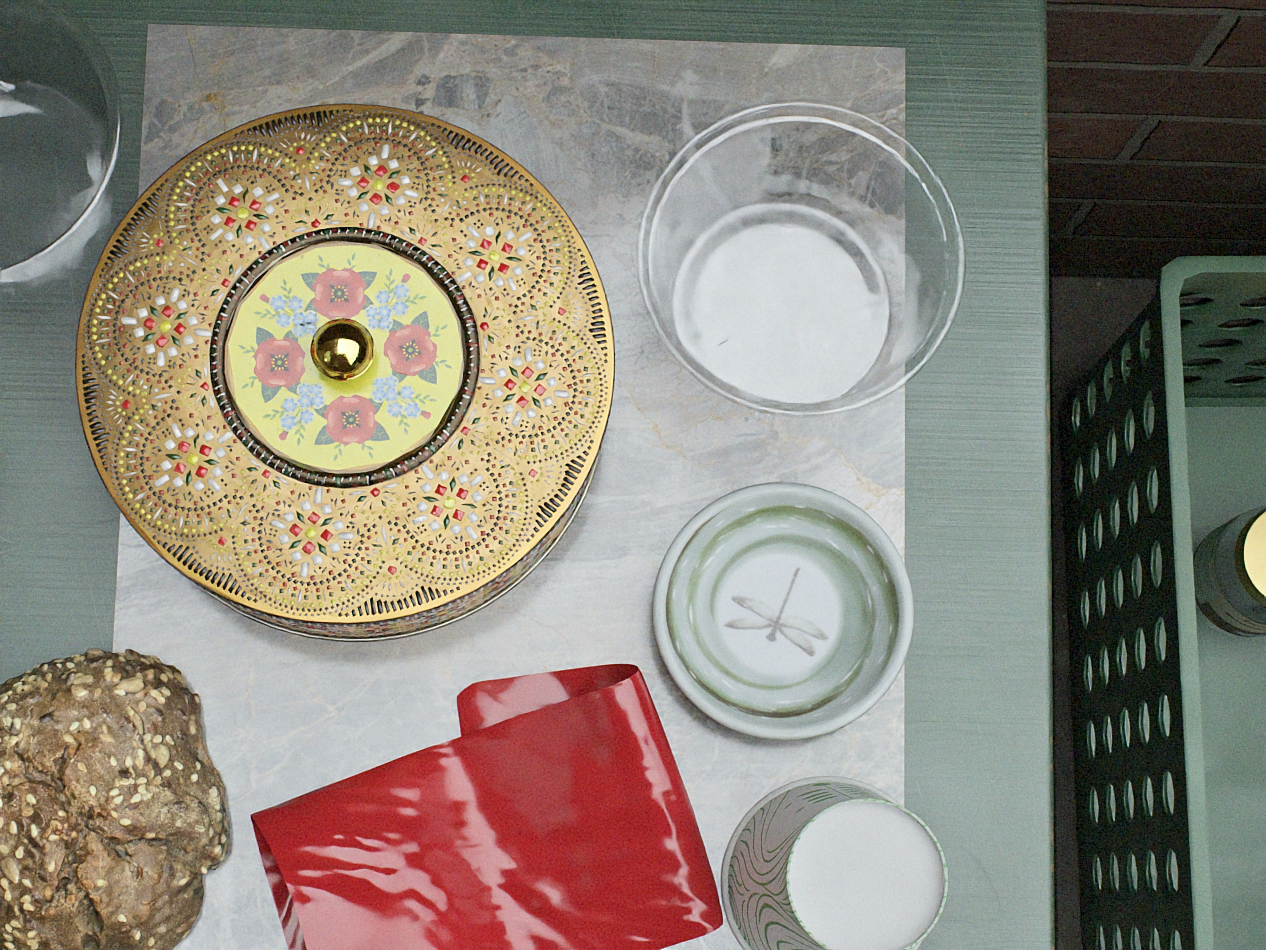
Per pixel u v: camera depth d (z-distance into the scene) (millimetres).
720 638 922
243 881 909
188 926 899
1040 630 936
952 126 969
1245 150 1322
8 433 935
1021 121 970
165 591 926
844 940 810
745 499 917
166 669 907
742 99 967
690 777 922
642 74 967
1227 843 1503
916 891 813
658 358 948
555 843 904
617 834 896
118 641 923
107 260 876
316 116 888
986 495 944
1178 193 1401
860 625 923
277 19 966
